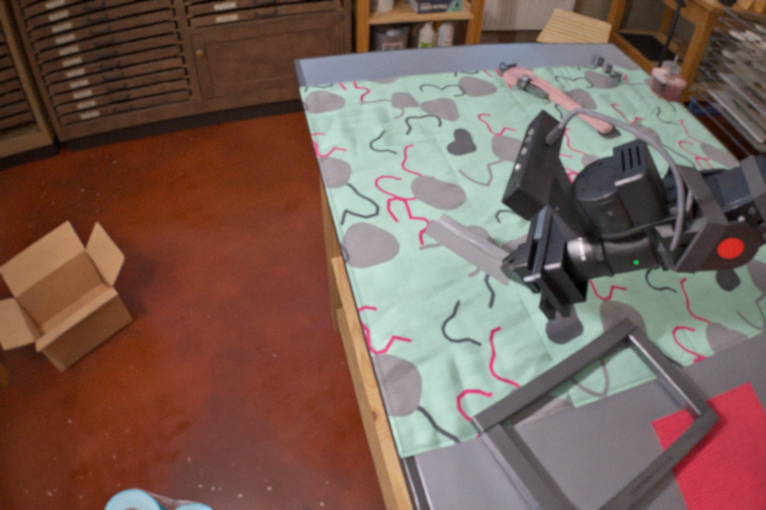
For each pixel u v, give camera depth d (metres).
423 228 0.678
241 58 2.119
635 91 0.981
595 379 0.532
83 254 1.561
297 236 1.884
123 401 1.397
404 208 0.703
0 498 1.117
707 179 0.394
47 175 2.094
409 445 0.479
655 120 0.907
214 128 2.341
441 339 0.563
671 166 0.346
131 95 2.077
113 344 1.528
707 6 2.085
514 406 0.492
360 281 0.614
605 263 0.444
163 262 1.773
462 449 0.478
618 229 0.408
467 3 2.377
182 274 1.740
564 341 0.565
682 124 0.908
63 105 2.001
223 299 1.676
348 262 0.634
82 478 1.216
